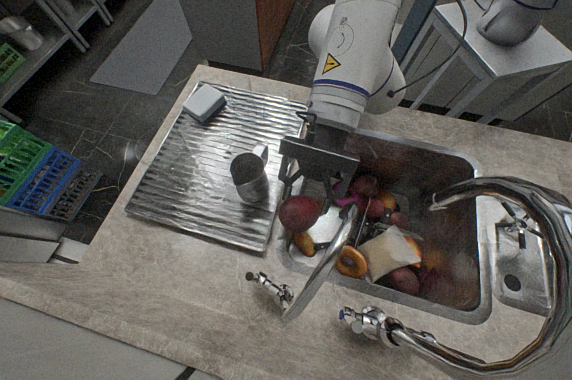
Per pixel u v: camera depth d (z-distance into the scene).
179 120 0.526
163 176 0.488
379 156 0.588
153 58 2.018
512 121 1.742
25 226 1.209
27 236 1.231
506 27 0.760
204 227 0.428
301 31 2.166
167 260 0.424
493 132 0.535
